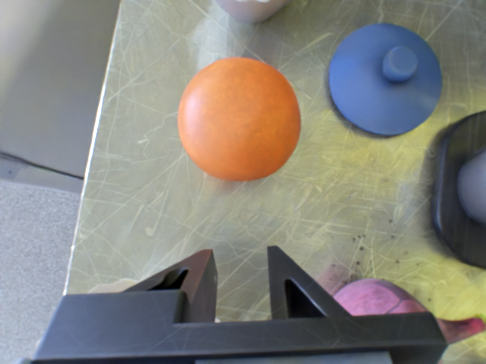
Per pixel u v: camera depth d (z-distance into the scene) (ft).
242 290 0.786
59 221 3.692
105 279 0.780
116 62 0.821
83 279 0.779
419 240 0.805
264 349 0.220
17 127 1.911
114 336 0.234
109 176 0.799
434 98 0.796
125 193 0.797
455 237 0.755
